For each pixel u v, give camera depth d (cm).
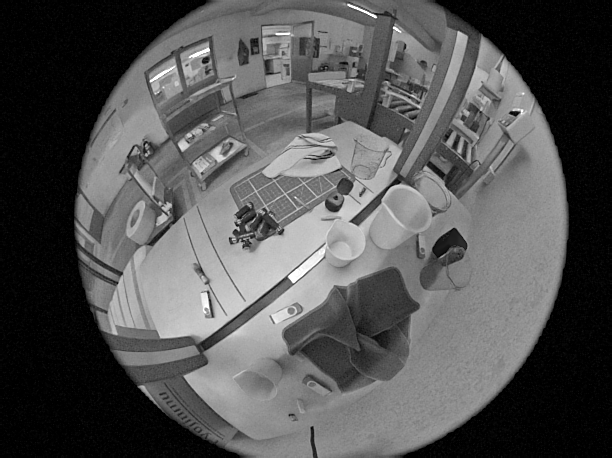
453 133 81.2
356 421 11.4
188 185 128.2
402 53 51.0
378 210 32.8
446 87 13.9
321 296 24.2
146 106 89.3
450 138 73.3
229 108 230.4
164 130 173.1
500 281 14.9
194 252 25.6
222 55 139.7
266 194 32.8
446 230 31.5
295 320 21.9
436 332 24.1
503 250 18.6
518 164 18.3
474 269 27.5
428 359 18.4
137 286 26.3
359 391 15.2
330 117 197.6
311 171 36.4
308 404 13.5
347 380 15.5
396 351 17.7
